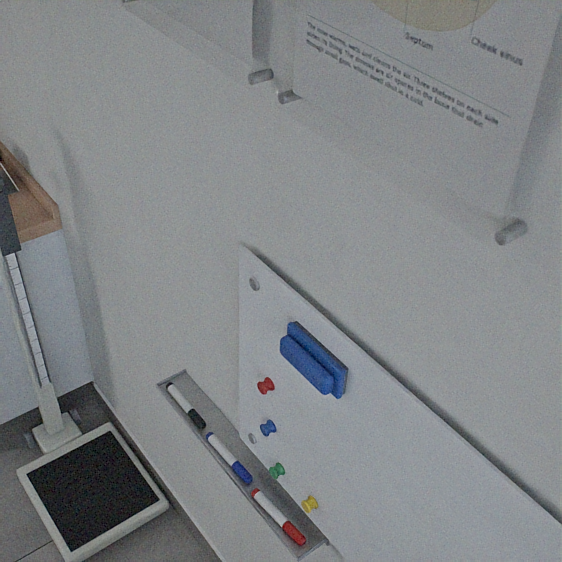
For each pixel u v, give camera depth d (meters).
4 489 2.114
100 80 1.313
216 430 1.434
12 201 1.933
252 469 1.368
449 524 0.899
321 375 0.952
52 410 2.125
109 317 1.880
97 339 2.073
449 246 0.738
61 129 1.603
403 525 0.995
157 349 1.656
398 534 1.017
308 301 1.013
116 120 1.325
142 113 1.221
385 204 0.794
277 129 0.909
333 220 0.887
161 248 1.391
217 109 1.012
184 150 1.146
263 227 1.035
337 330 0.941
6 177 2.018
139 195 1.377
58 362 2.172
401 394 0.874
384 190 0.787
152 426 1.953
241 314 1.158
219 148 1.050
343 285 0.925
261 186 0.995
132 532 2.024
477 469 0.808
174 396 1.480
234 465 1.355
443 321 0.791
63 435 2.186
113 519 1.985
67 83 1.459
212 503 1.776
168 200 1.274
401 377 0.899
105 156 1.444
